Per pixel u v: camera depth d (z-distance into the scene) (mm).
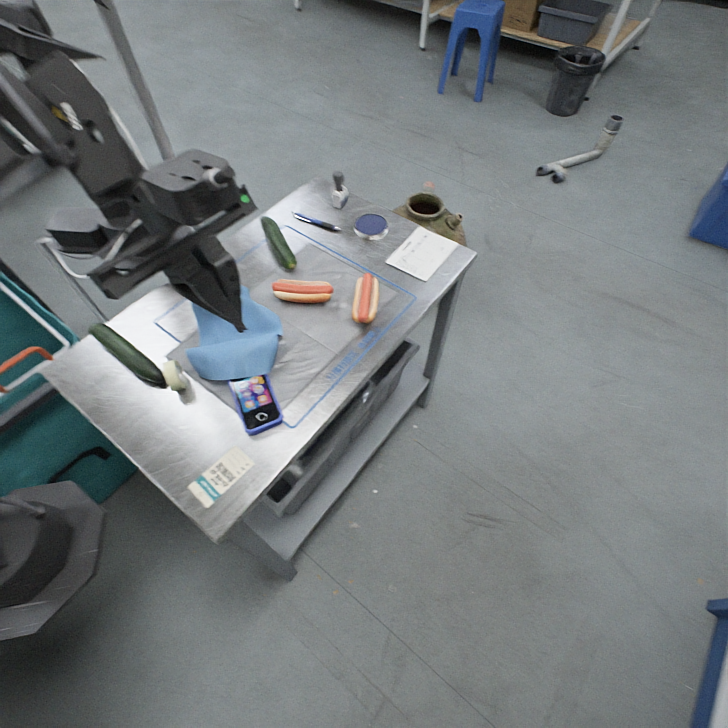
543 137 2625
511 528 1338
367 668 1141
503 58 3246
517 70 3133
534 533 1330
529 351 1721
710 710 1053
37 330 1389
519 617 1205
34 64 661
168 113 2793
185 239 373
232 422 725
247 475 673
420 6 3280
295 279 915
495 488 1409
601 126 2691
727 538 1325
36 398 943
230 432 715
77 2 3860
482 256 2036
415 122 2733
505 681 1126
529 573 1268
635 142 2584
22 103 263
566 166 2418
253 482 667
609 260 2016
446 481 1422
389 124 2721
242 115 2783
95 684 1127
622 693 1114
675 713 1094
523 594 1237
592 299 1879
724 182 1844
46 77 278
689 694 1115
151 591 1244
